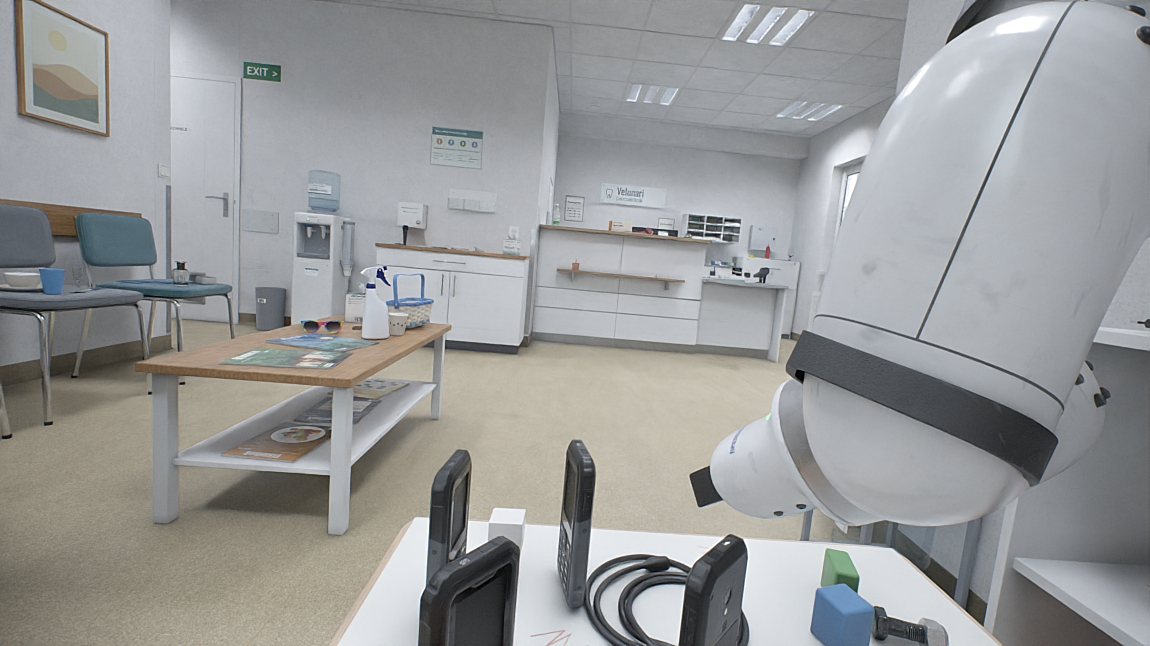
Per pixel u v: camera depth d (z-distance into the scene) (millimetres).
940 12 1505
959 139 145
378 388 2167
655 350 4891
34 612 1025
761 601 456
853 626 392
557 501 1690
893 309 159
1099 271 132
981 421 140
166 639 988
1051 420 144
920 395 148
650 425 2584
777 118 6037
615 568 485
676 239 4648
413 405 2023
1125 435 794
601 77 5214
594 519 1594
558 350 4439
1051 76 133
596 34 4234
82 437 1850
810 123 6115
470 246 4332
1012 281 138
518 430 2336
